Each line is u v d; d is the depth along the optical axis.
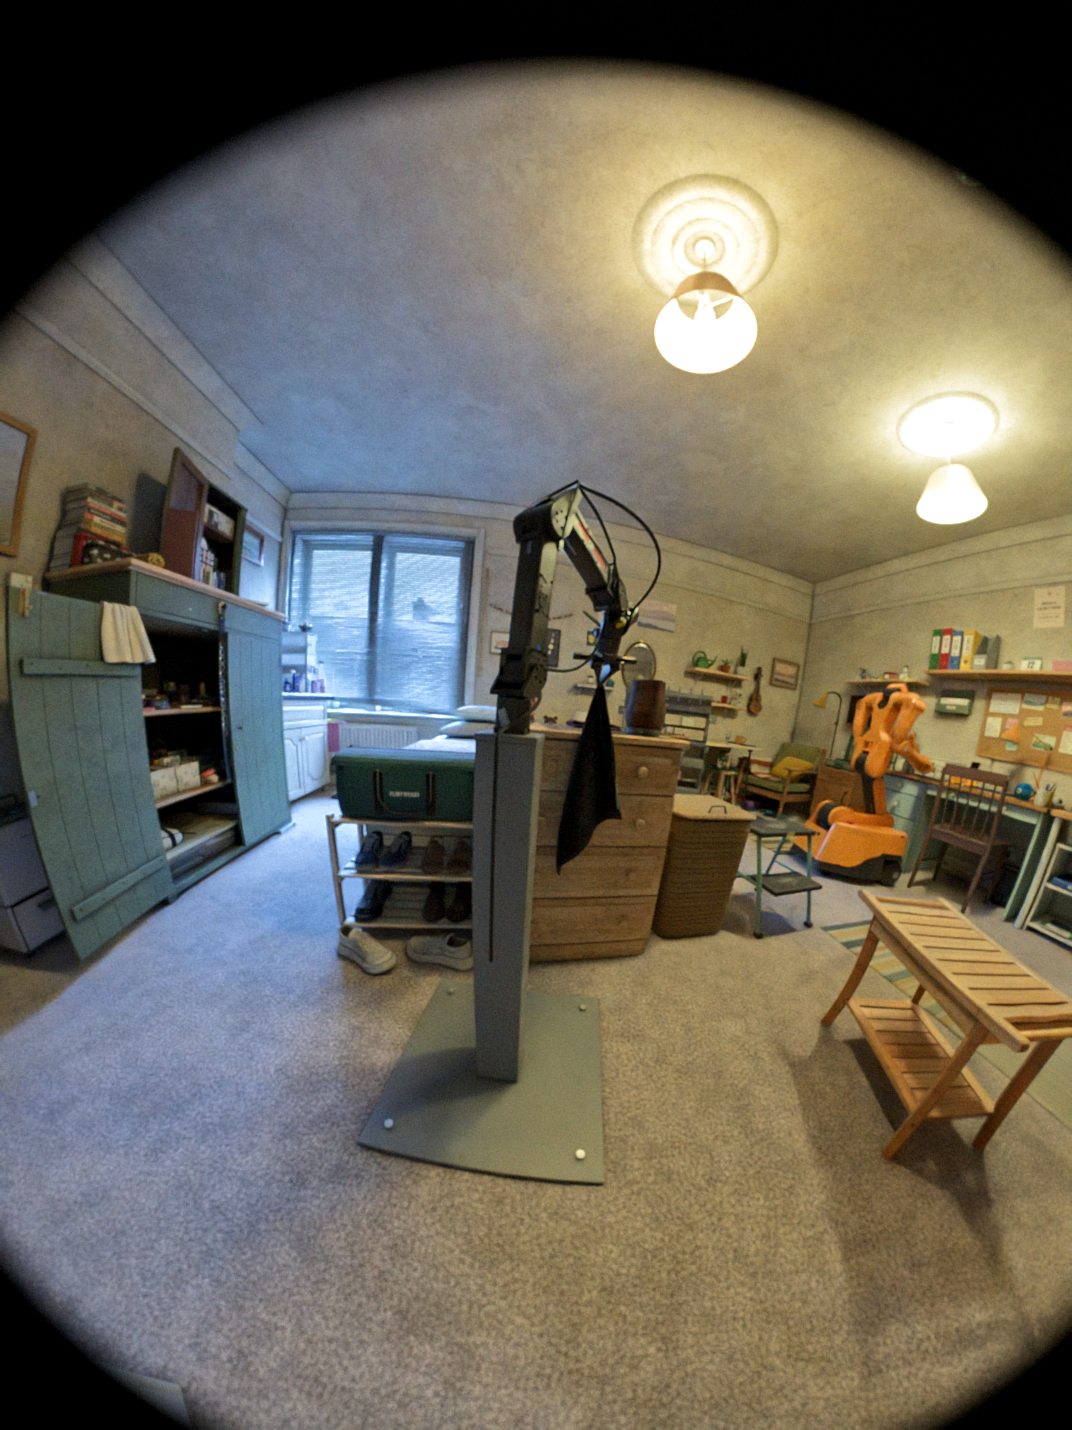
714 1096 0.717
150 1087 0.479
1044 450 0.841
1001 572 1.681
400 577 2.832
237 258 0.493
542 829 1.047
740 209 0.458
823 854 2.024
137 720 0.904
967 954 0.598
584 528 0.586
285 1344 0.191
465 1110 0.642
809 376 1.099
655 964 1.206
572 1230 0.442
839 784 2.954
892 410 1.110
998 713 1.841
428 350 1.182
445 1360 0.230
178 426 0.997
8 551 0.492
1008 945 1.237
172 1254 0.234
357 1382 0.175
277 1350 0.179
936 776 2.083
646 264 0.730
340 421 1.614
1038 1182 0.322
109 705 0.778
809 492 1.991
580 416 1.668
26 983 0.524
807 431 1.455
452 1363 0.228
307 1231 0.359
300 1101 0.585
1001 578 1.691
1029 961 1.092
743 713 3.787
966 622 2.014
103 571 0.741
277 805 1.888
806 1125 0.621
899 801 2.236
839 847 1.979
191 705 1.267
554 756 0.998
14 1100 0.277
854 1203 0.434
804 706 3.812
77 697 0.655
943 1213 0.358
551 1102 0.684
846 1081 0.721
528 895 0.633
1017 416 0.773
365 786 1.046
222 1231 0.305
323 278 0.703
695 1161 0.567
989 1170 0.399
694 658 3.518
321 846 1.847
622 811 1.083
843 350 0.901
